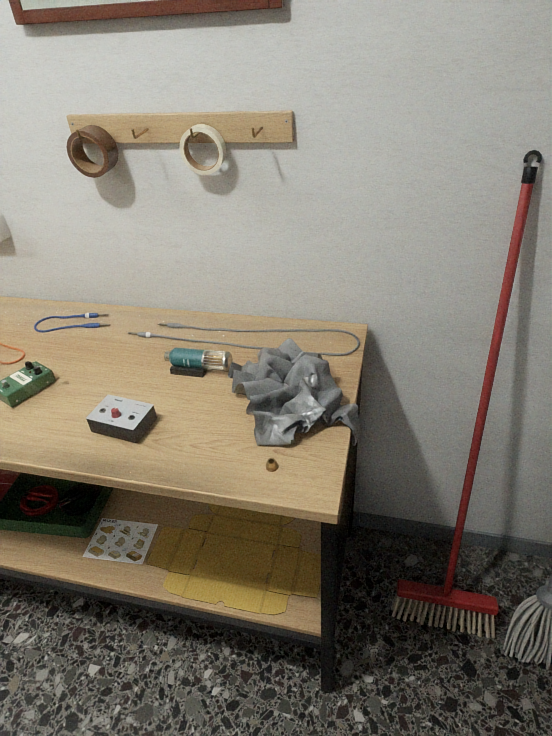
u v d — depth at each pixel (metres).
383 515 1.723
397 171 1.035
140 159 1.150
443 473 1.533
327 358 1.149
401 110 0.966
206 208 1.185
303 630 1.211
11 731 1.336
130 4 0.946
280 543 1.398
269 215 1.159
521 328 1.182
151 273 1.336
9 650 1.504
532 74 0.885
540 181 0.984
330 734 1.288
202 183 1.150
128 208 1.234
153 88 1.049
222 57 0.983
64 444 0.975
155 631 1.523
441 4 0.856
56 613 1.587
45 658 1.479
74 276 1.404
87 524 1.437
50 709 1.372
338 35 0.917
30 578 1.381
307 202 1.119
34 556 1.415
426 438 1.462
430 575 1.614
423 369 1.318
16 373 1.112
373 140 1.010
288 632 1.224
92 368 1.172
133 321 1.332
